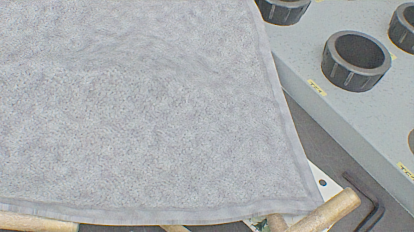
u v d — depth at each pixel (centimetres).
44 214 25.1
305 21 44.8
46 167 28.6
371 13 47.6
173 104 30.9
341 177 32.3
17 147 29.1
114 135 29.5
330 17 45.9
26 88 29.0
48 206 25.7
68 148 29.3
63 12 35.0
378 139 35.6
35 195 26.5
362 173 32.8
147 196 27.9
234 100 33.2
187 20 37.8
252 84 35.8
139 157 29.4
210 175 29.4
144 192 28.1
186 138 30.4
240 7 39.9
